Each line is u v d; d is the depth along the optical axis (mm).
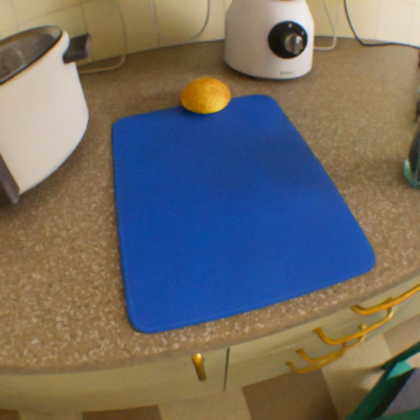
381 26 688
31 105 295
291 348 578
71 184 388
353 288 282
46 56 290
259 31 456
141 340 262
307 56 502
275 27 440
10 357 244
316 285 286
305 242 317
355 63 595
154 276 301
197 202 356
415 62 641
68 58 319
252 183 371
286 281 291
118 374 451
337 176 377
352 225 326
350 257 302
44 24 526
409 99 506
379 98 500
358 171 381
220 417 936
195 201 357
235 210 347
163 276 300
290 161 392
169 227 337
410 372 762
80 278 303
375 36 714
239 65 523
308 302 278
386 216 334
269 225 332
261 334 285
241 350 477
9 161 308
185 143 422
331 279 288
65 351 253
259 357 561
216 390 816
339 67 576
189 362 464
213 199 358
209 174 383
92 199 370
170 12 591
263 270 300
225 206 351
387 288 304
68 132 366
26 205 370
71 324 271
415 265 290
